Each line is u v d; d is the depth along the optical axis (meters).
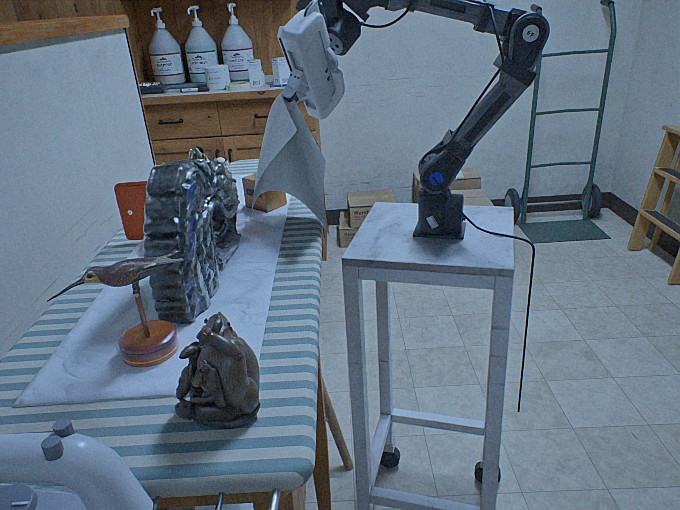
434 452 1.655
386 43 2.917
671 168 2.677
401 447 1.680
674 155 2.648
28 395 0.612
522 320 2.271
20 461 0.364
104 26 1.290
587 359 2.014
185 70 2.952
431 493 1.523
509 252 1.004
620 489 1.502
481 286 0.977
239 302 0.769
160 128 2.578
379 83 3.002
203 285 0.743
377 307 1.382
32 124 0.982
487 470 1.151
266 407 0.572
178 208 0.684
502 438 1.690
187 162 0.733
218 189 0.826
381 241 1.085
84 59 1.202
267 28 2.867
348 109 3.060
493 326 1.003
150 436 0.545
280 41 0.940
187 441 0.535
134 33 2.804
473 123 0.998
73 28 1.137
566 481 1.534
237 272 0.855
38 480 0.370
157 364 0.647
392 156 3.176
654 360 1.988
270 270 0.856
